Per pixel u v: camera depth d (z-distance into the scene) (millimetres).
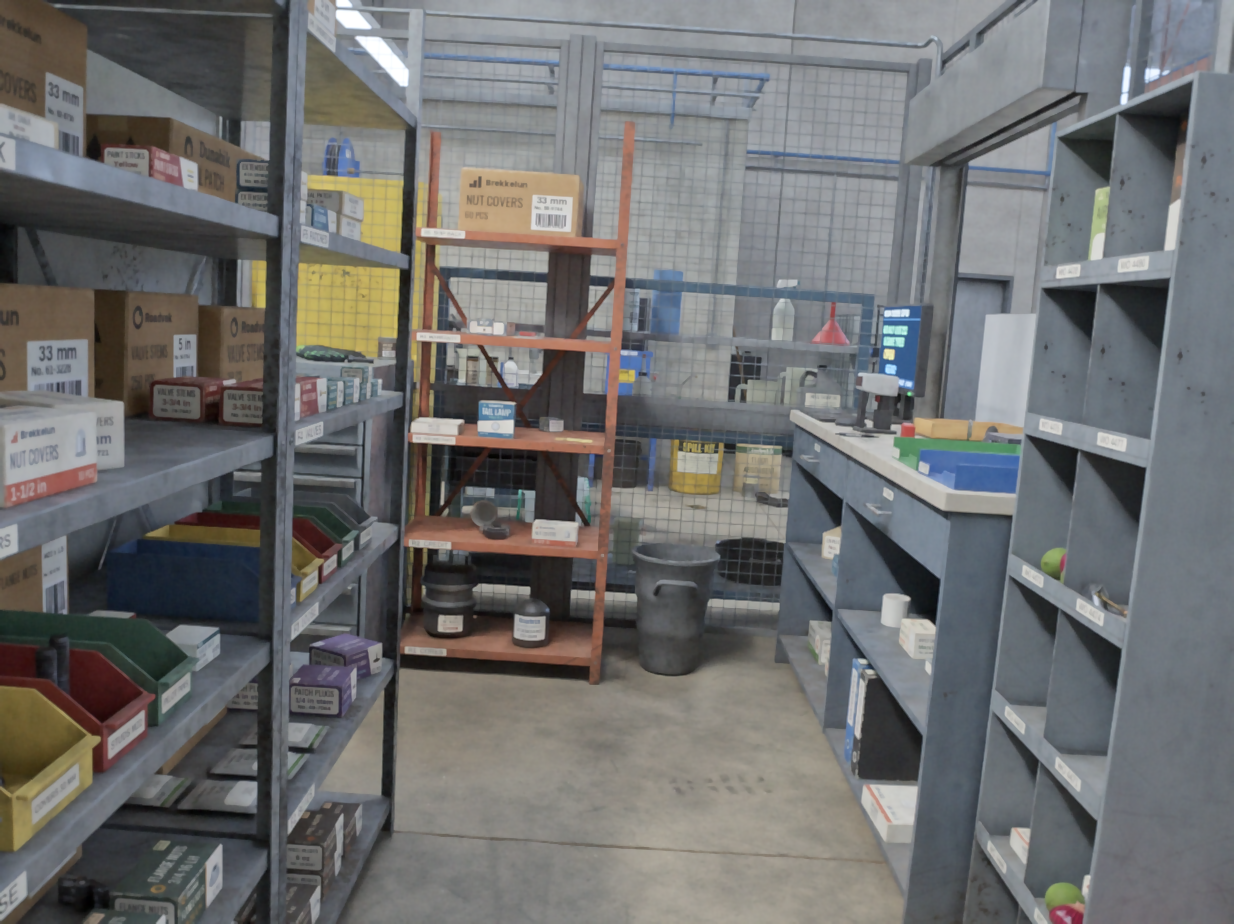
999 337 4097
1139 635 1603
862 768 2849
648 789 2982
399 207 4224
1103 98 2397
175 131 1665
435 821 2710
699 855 2624
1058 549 2029
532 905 2349
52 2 1480
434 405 4330
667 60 11605
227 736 2048
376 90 2011
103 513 1036
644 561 3896
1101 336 1799
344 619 3541
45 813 997
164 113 2121
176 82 2007
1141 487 1833
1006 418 4012
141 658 1344
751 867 2580
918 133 3418
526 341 3660
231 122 2414
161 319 1742
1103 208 1924
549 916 2309
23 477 941
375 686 2378
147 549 1774
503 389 4129
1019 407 3838
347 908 2285
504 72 11634
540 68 11626
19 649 1208
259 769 1648
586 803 2870
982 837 2146
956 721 2190
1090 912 1664
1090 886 1661
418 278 4115
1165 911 1663
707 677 3977
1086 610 1749
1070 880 1931
